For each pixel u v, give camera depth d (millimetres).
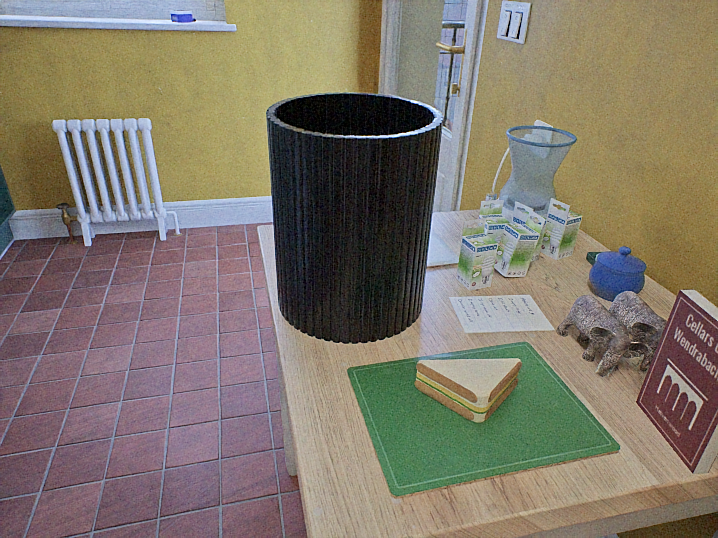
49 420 1651
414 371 737
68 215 2625
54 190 2652
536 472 602
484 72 1593
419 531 534
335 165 653
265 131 2756
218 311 2201
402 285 774
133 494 1429
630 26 1022
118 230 2808
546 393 707
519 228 963
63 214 2616
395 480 578
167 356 1932
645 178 1016
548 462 607
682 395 620
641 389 694
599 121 1125
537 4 1305
